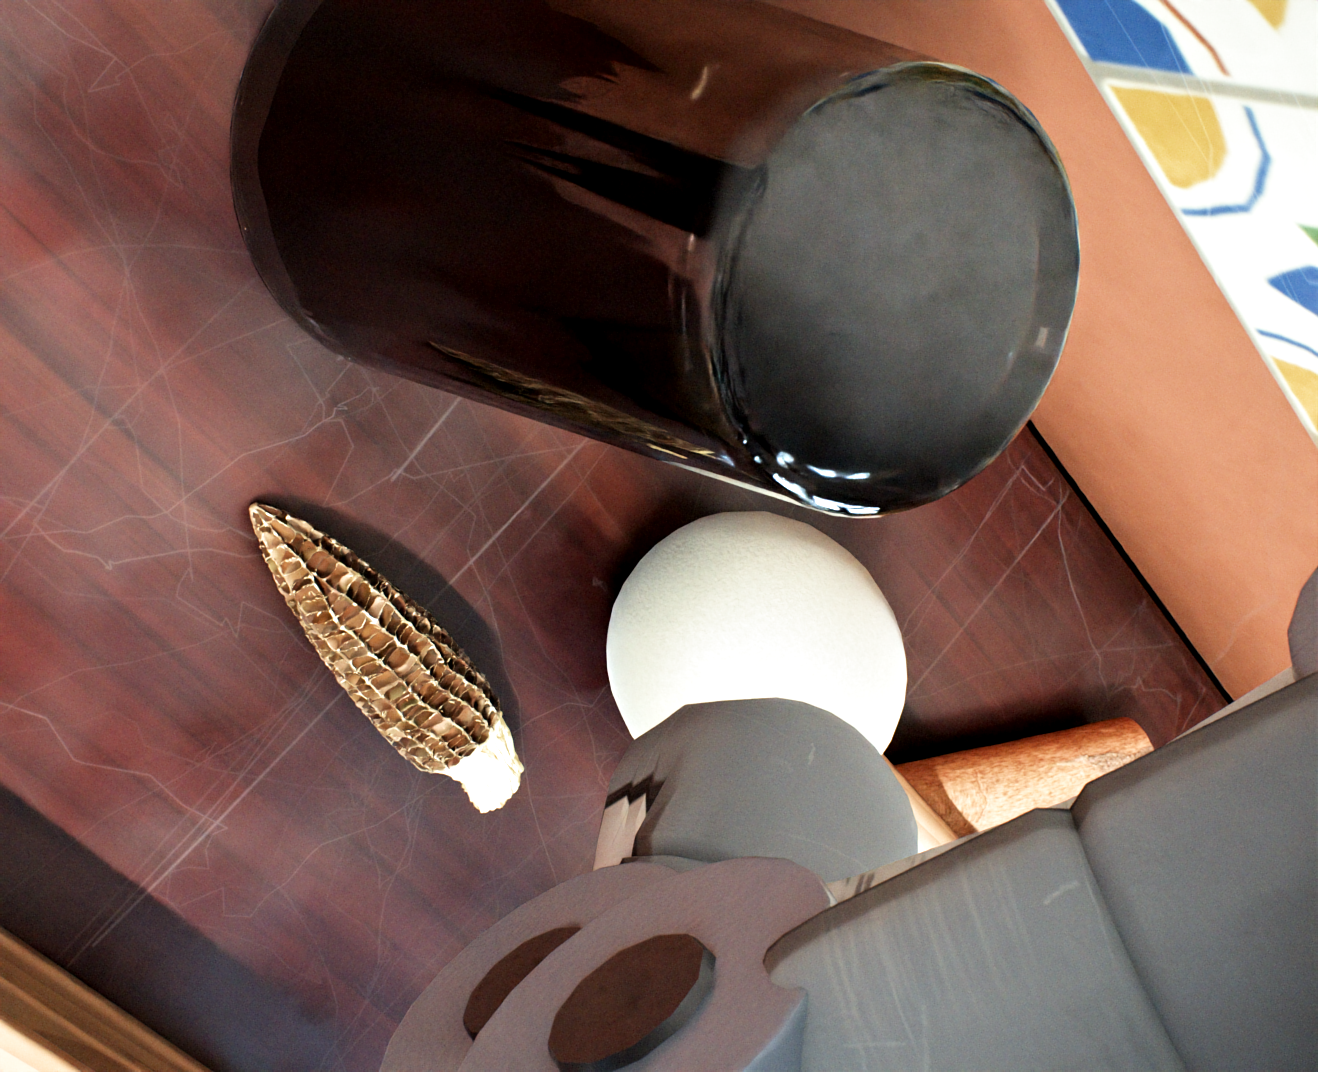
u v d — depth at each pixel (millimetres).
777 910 76
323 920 449
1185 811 67
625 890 108
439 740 427
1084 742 535
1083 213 418
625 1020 75
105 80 378
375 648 417
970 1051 67
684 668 425
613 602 467
